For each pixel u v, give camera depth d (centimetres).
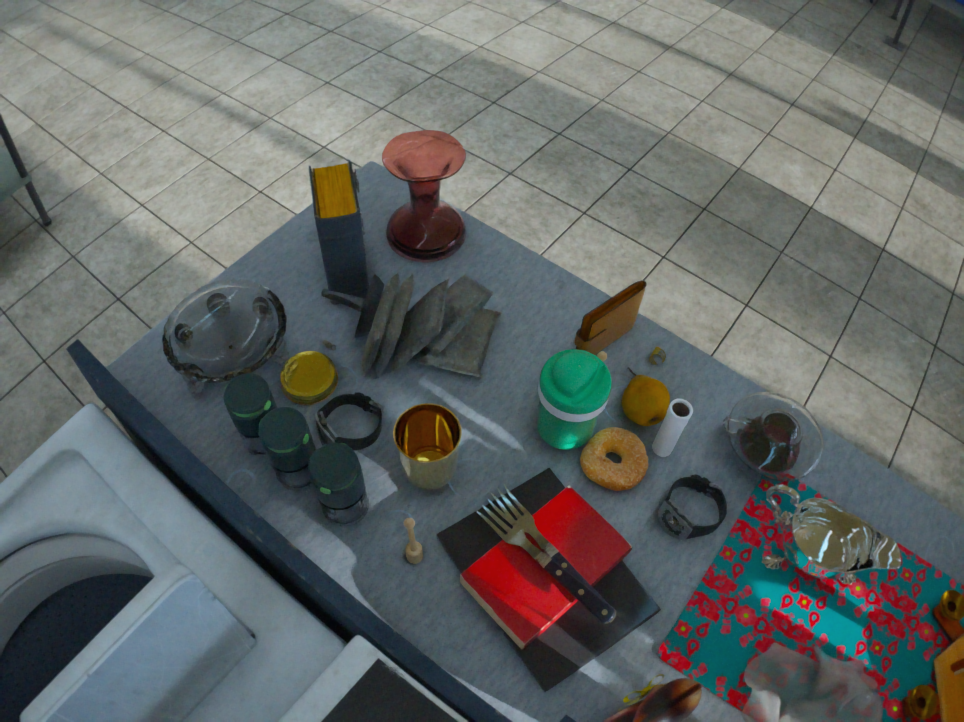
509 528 85.4
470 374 101.5
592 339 100.0
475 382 101.8
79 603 109.6
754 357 220.4
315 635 79.7
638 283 101.9
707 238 249.7
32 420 196.2
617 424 98.8
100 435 92.9
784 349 222.8
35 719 38.4
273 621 80.3
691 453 96.6
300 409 98.1
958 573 86.5
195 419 96.4
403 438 90.0
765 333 226.2
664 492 93.1
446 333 98.4
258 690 75.4
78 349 92.0
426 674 70.8
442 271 113.4
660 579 86.3
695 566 87.3
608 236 247.6
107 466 90.3
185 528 86.2
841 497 93.2
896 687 77.5
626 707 71.4
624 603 83.5
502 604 80.5
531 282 112.8
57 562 91.7
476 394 100.7
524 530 85.3
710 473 94.9
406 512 90.2
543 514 87.1
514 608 80.2
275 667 77.2
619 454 94.8
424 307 98.9
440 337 98.3
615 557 84.2
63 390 202.9
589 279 235.7
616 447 94.6
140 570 96.6
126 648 43.6
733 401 101.7
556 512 87.3
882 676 78.4
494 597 80.9
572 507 87.7
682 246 246.7
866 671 78.9
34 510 87.4
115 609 118.1
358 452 94.8
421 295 110.5
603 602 78.2
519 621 79.4
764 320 229.3
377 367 100.7
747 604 84.2
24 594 91.7
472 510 90.8
